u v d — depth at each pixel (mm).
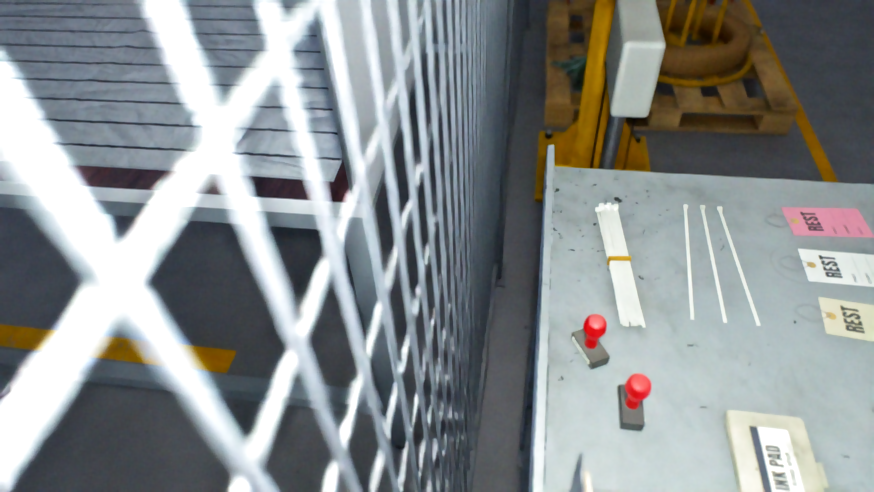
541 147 2409
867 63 2754
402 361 457
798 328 672
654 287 725
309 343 1813
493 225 1613
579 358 660
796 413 600
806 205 811
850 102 2543
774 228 784
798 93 2613
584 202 840
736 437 570
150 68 1237
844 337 660
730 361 647
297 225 971
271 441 1594
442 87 527
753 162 2298
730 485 554
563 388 635
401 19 1028
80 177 985
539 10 3337
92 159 1018
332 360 1765
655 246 773
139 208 1002
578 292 726
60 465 1579
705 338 669
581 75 2553
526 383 1674
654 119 2443
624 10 1192
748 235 777
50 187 99
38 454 1605
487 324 1667
